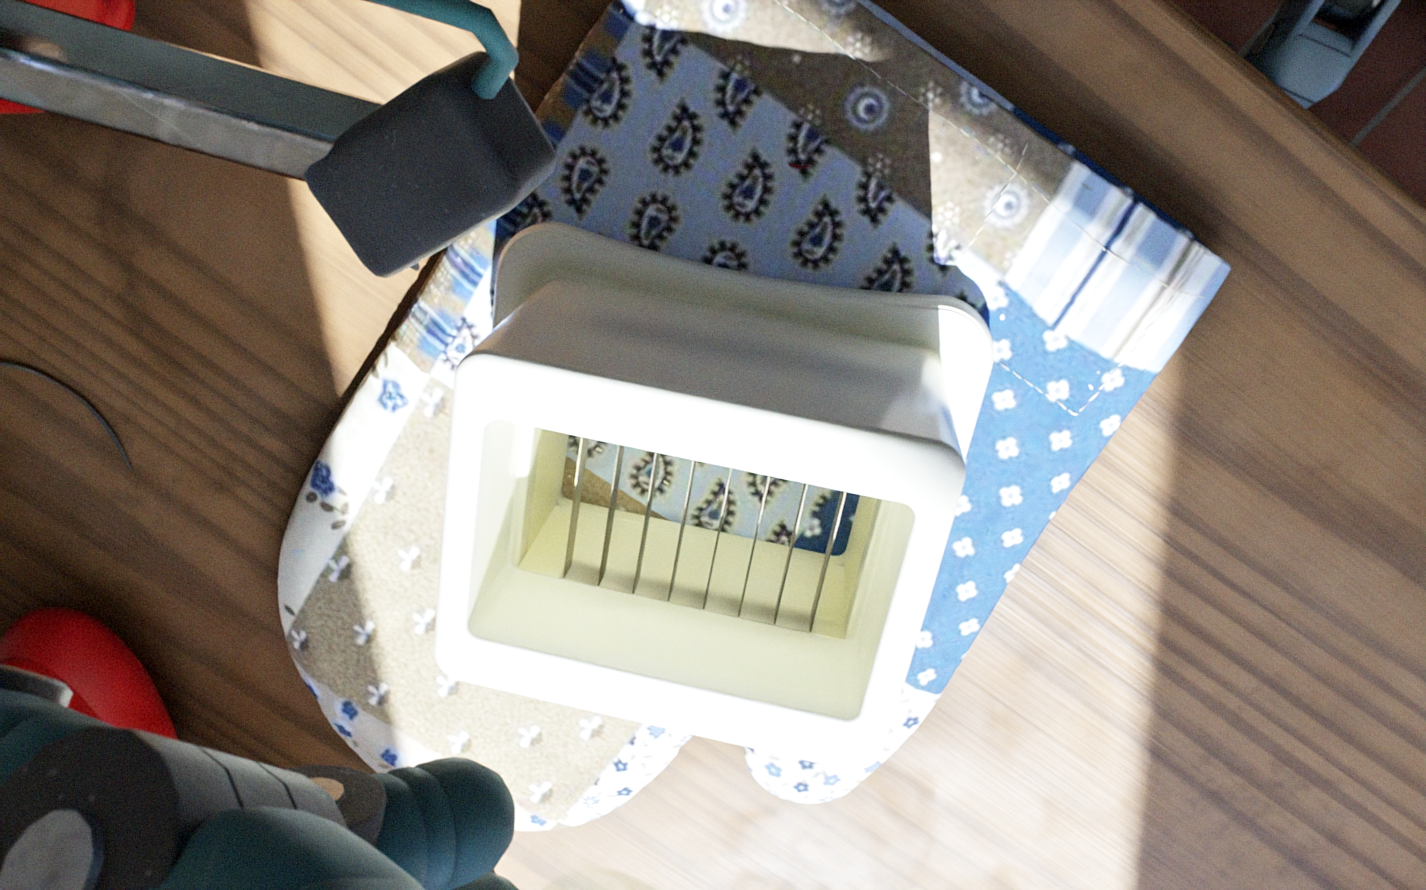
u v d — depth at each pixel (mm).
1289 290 248
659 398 189
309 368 296
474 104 116
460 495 203
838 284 250
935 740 310
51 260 296
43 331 305
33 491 328
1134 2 231
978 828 320
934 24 239
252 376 300
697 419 189
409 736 321
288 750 352
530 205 254
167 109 119
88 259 294
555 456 261
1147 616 285
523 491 234
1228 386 259
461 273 264
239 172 278
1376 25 775
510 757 319
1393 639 277
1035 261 240
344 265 283
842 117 235
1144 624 286
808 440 187
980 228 239
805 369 211
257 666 340
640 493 278
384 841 85
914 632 199
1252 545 273
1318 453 261
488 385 193
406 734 321
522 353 193
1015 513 264
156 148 279
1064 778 309
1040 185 233
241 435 308
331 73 264
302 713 345
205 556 327
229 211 282
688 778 330
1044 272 241
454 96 114
